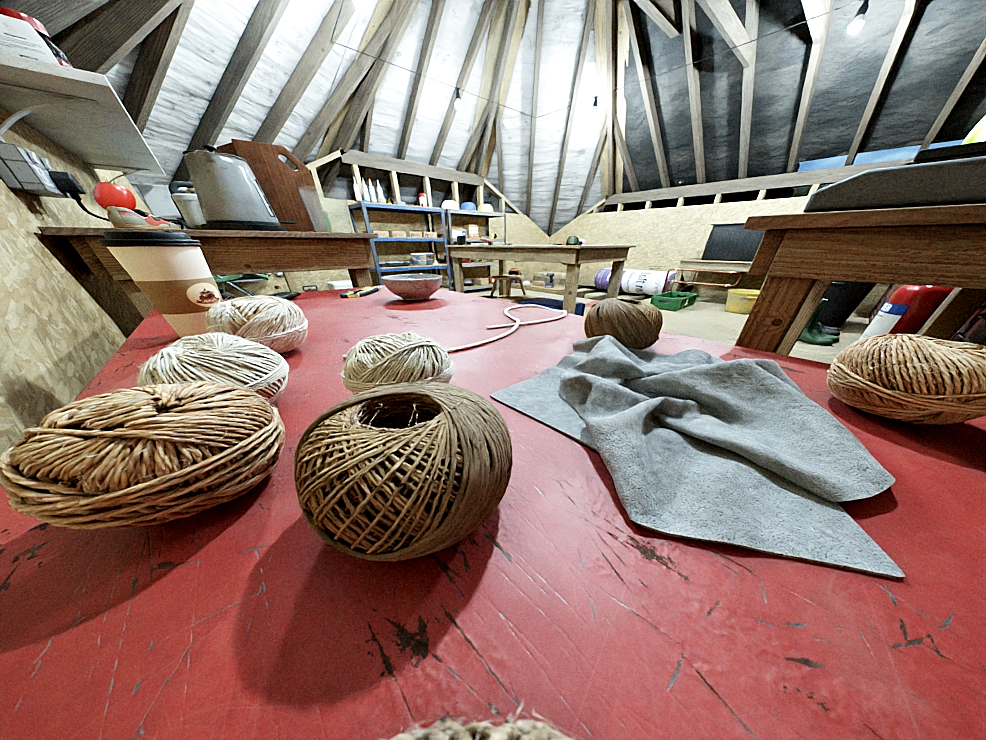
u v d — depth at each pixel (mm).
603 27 2503
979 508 143
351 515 95
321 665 90
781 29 2109
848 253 320
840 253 325
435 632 98
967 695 84
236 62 1788
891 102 2230
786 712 81
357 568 117
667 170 3577
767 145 2846
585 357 313
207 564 119
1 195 491
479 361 323
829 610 103
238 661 91
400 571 116
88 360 496
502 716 80
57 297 500
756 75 2413
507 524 135
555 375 279
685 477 157
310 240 809
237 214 744
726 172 3280
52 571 116
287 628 99
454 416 115
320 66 2082
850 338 2140
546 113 3215
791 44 2158
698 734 77
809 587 110
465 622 100
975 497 149
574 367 269
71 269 595
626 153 3547
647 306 325
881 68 2040
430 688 85
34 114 685
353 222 3164
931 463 173
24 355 370
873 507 144
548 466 171
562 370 286
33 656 92
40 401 358
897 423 211
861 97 2273
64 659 92
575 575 115
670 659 91
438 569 117
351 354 209
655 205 4157
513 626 99
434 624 100
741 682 87
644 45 2538
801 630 98
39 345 403
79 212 792
